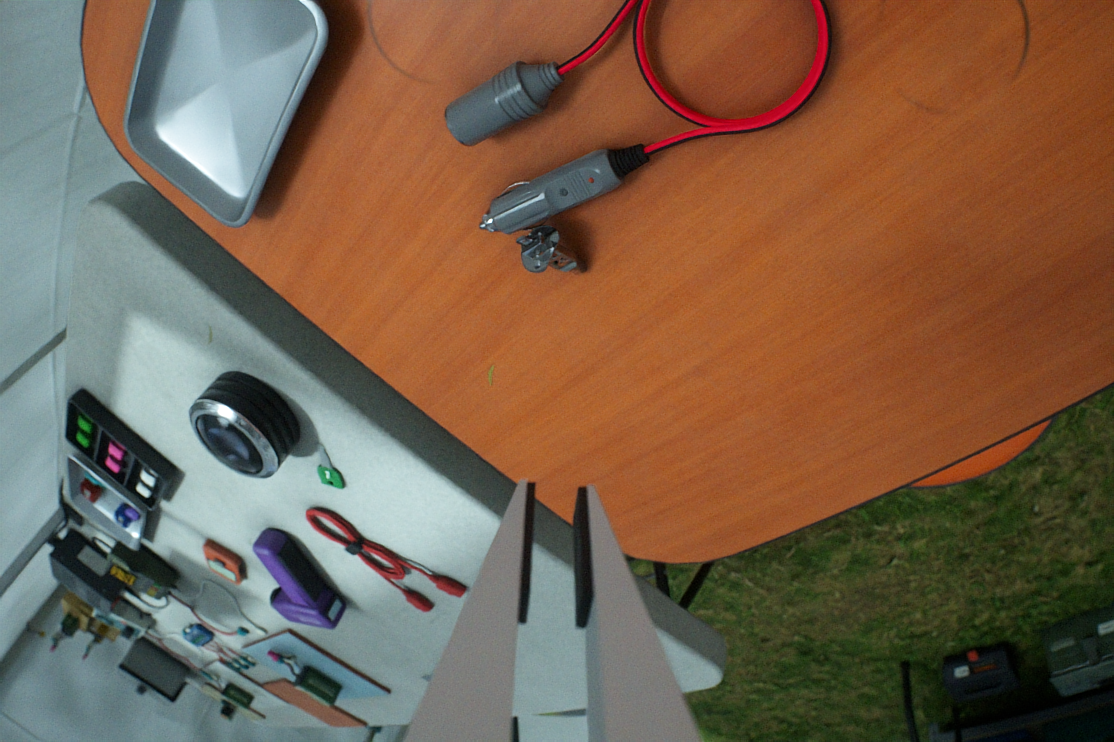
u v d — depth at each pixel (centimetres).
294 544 63.9
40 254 48.2
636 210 28.9
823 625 175.1
